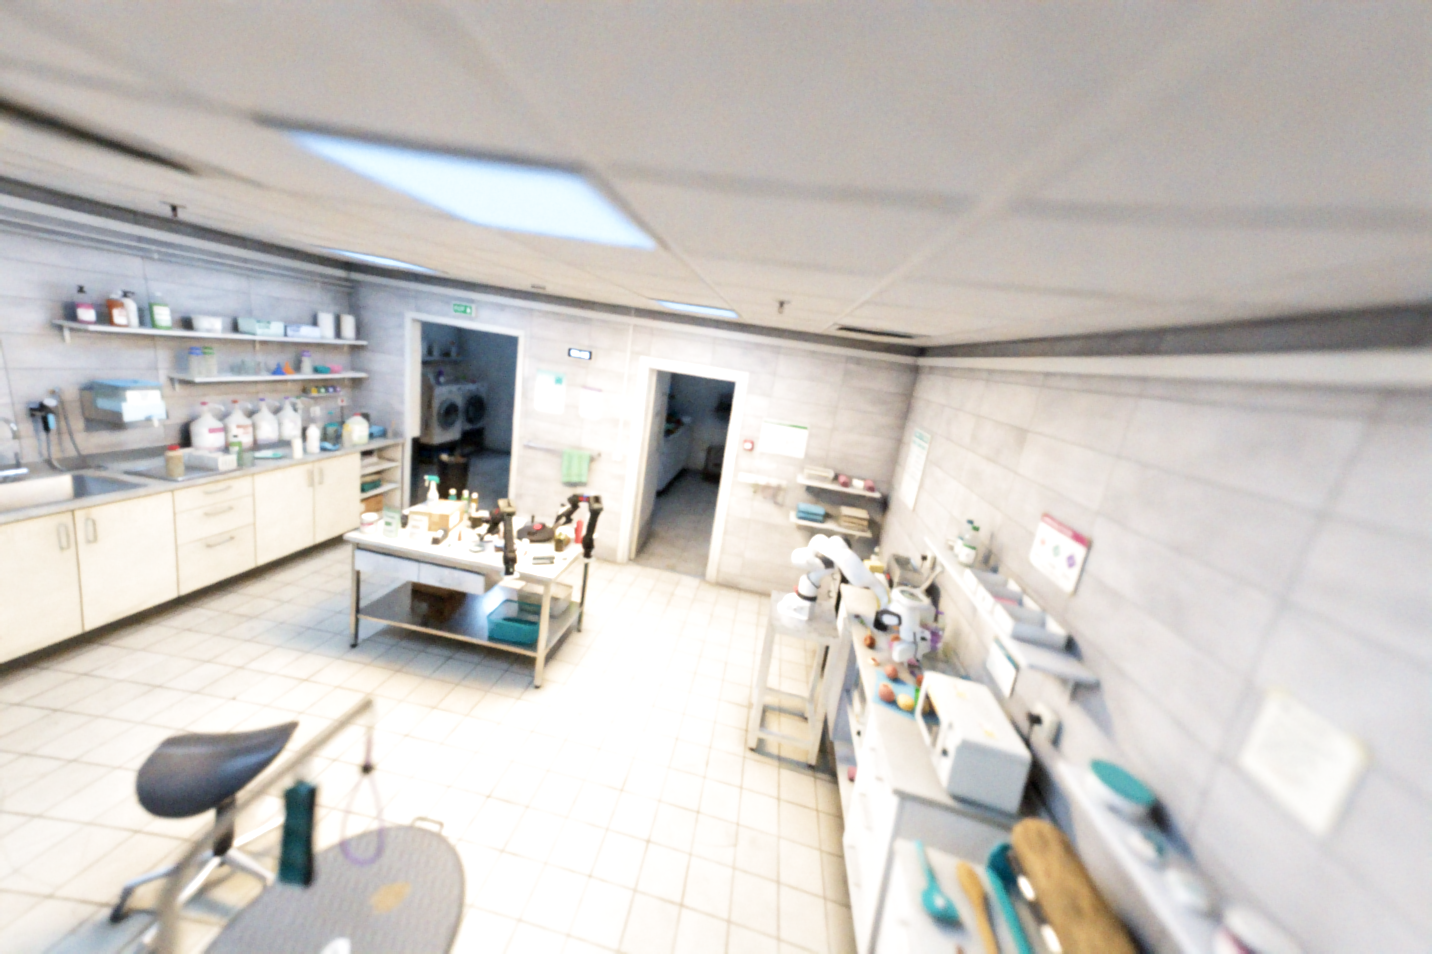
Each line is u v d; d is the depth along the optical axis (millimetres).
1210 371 1390
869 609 3053
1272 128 471
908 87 448
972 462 2812
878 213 798
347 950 1414
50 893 2076
